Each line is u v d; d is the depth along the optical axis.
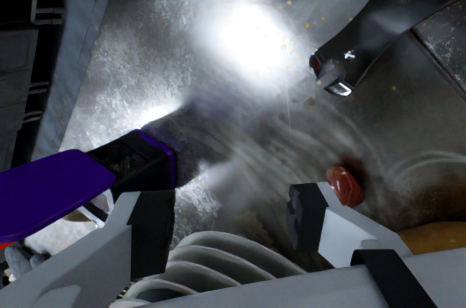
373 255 0.066
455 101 0.173
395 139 0.198
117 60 0.305
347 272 0.061
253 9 0.211
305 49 0.204
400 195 0.212
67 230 0.556
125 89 0.318
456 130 0.178
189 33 0.247
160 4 0.250
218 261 0.243
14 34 1.692
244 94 0.244
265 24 0.211
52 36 2.031
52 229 0.589
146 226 0.077
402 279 0.059
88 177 0.252
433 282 0.062
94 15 1.752
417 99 0.182
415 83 0.179
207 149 0.292
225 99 0.256
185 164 0.318
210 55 0.245
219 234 0.258
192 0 0.233
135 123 0.333
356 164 0.219
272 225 0.289
